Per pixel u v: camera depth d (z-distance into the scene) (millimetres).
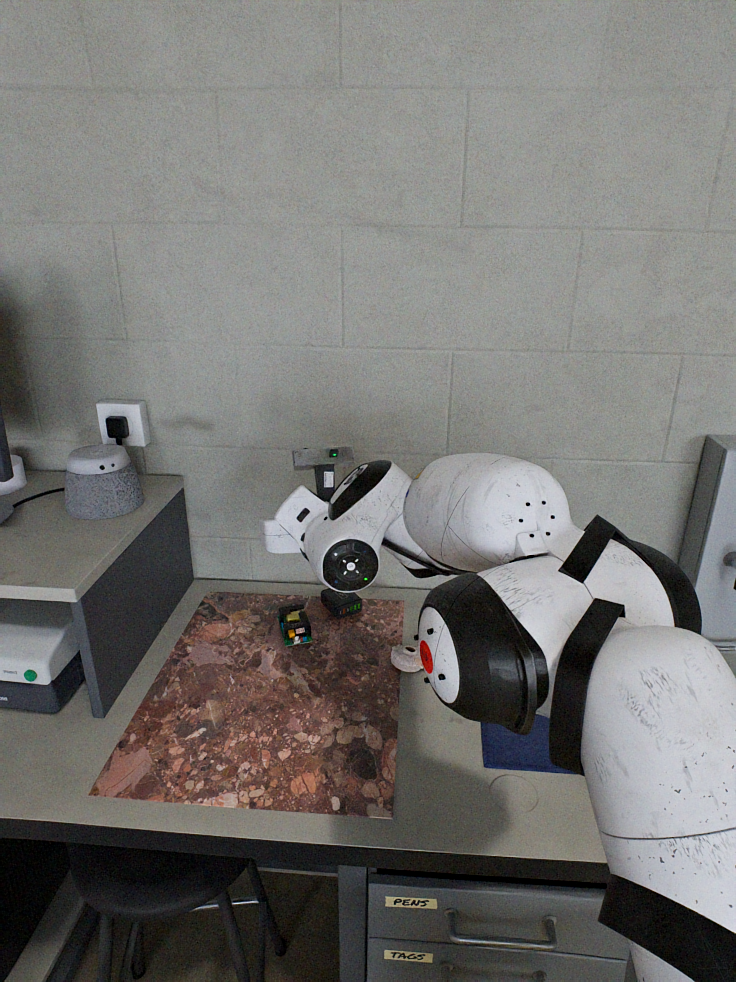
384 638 1192
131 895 991
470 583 451
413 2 968
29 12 1017
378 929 877
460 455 588
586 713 385
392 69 1004
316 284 1140
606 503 1260
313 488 1294
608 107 1001
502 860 789
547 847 801
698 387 1159
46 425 1285
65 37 1023
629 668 368
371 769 911
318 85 1020
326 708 1023
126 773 900
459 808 855
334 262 1123
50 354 1227
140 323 1191
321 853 808
